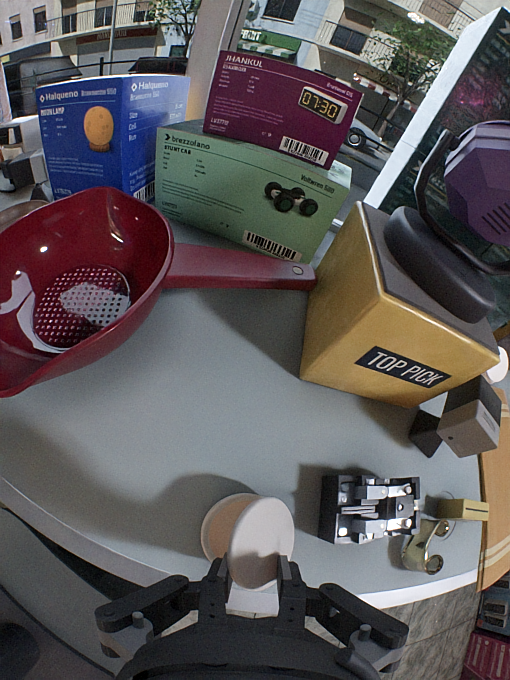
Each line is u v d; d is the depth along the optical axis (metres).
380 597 0.140
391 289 0.140
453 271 0.137
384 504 0.169
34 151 0.204
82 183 0.244
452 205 0.144
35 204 0.242
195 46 0.213
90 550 0.111
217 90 0.180
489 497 0.223
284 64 0.150
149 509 0.148
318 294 0.268
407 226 0.153
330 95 0.173
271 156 0.226
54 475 0.131
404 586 0.149
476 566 0.166
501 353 0.348
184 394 0.207
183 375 0.215
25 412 0.145
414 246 0.147
